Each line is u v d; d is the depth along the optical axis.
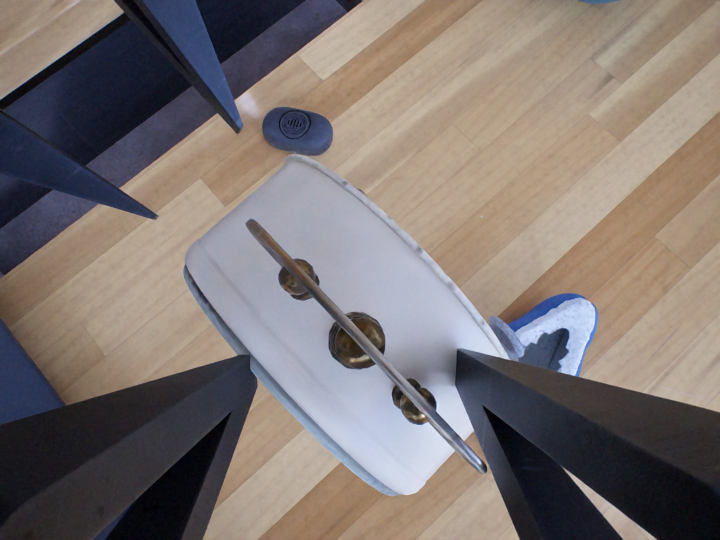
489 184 0.446
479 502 0.379
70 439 0.057
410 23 0.494
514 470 0.087
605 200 0.437
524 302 0.417
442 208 0.442
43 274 0.443
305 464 0.392
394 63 0.483
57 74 0.644
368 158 0.458
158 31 0.125
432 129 0.463
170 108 1.352
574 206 0.437
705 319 0.406
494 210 0.439
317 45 0.492
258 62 1.377
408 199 0.446
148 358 0.420
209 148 0.468
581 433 0.065
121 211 0.456
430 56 0.483
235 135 0.471
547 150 0.452
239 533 0.381
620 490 0.057
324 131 0.435
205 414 0.084
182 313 0.428
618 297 0.414
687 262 0.419
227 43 0.808
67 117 0.704
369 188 0.450
